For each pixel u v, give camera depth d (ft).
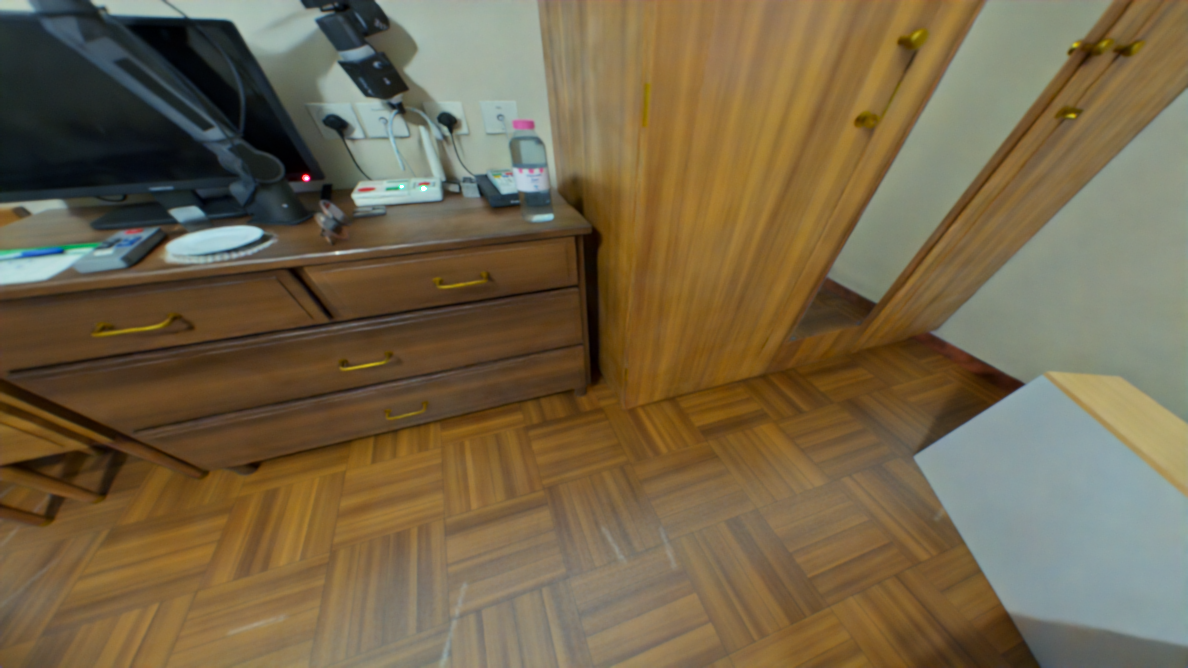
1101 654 2.027
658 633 2.421
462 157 3.102
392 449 3.534
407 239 2.144
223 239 2.033
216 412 2.554
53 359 1.960
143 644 2.344
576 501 3.140
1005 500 2.631
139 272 1.782
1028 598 2.414
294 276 2.060
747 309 2.973
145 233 2.027
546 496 3.172
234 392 2.468
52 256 1.902
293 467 3.366
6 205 2.447
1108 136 2.801
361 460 3.433
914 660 2.327
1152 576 1.869
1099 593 2.065
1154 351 3.207
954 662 2.322
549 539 2.888
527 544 2.856
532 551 2.816
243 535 2.884
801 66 1.669
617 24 1.628
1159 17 2.114
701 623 2.467
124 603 2.518
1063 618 2.216
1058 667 2.212
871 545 2.881
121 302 1.855
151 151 2.155
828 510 3.103
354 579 2.650
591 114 2.209
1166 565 1.825
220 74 2.042
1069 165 2.921
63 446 2.406
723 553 2.821
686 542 2.882
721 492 3.222
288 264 1.960
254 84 2.118
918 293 3.743
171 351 2.147
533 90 2.911
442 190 2.815
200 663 2.274
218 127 1.774
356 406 2.935
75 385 2.091
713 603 2.560
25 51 1.759
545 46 2.647
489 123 2.958
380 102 2.668
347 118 2.654
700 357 3.299
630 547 2.848
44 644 2.338
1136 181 3.043
